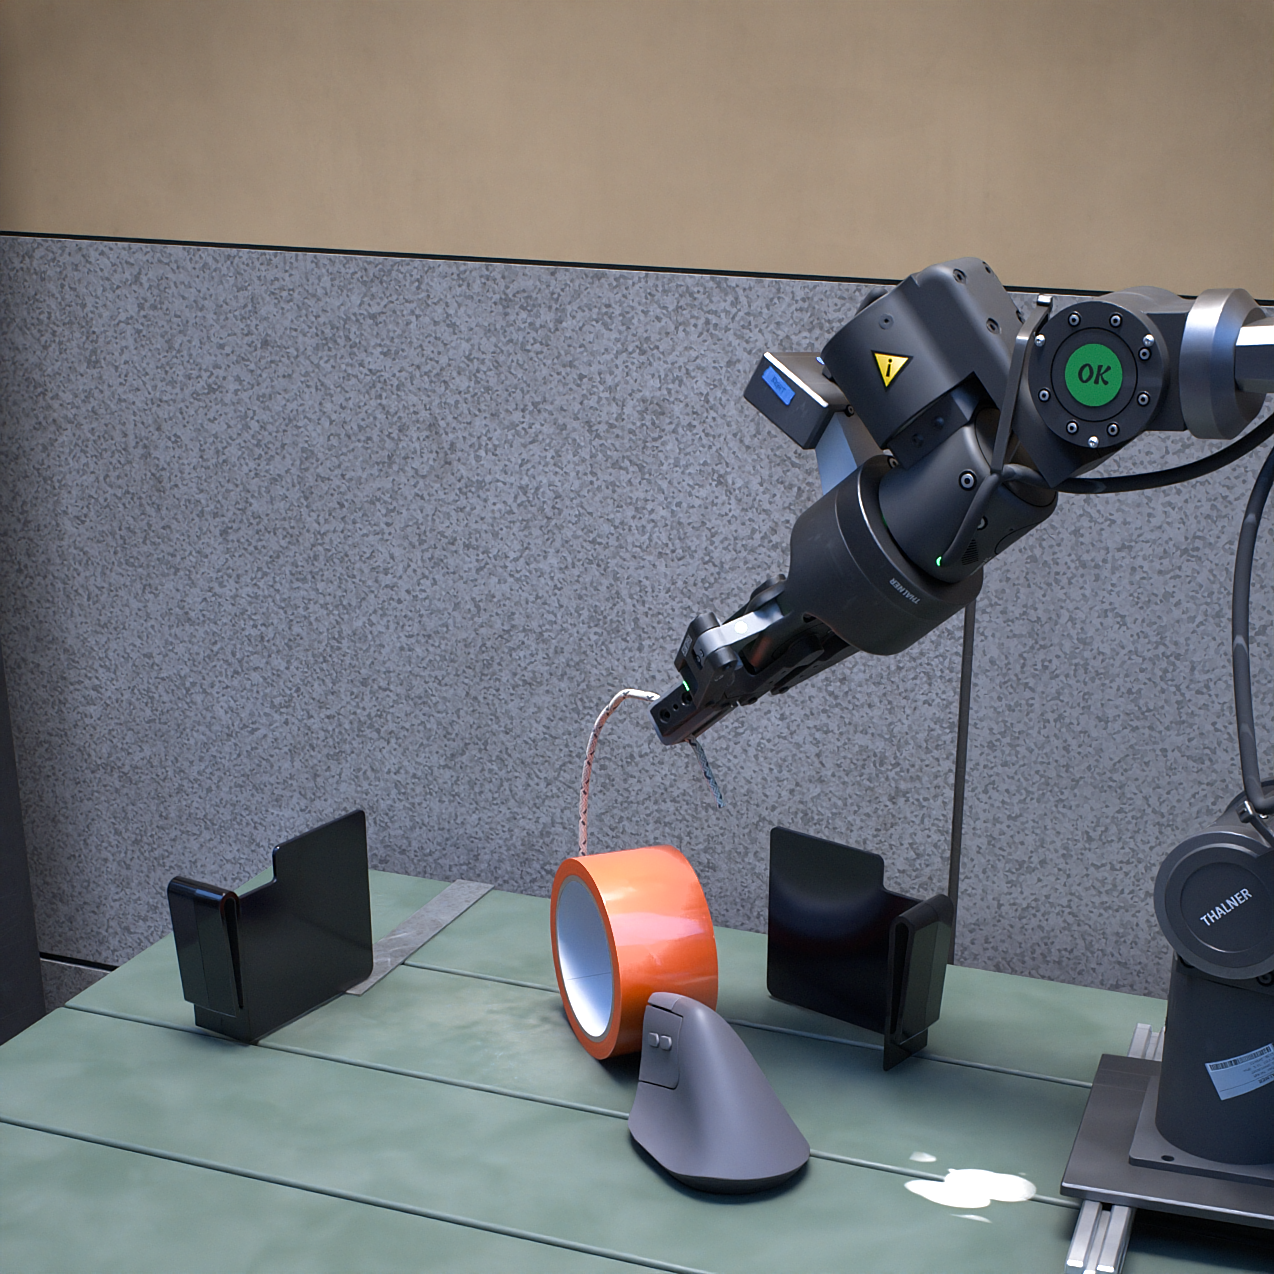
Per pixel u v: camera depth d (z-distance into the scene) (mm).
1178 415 842
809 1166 992
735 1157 958
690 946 1044
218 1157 999
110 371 1299
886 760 1204
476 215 1177
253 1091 1057
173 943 1214
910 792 1206
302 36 1177
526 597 1250
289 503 1286
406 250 1200
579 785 1283
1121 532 1108
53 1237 937
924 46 1059
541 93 1139
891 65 1068
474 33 1140
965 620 1160
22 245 1289
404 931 1226
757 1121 965
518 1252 926
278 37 1182
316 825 1366
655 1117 1000
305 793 1360
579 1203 963
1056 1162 996
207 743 1374
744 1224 947
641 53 1112
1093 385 848
